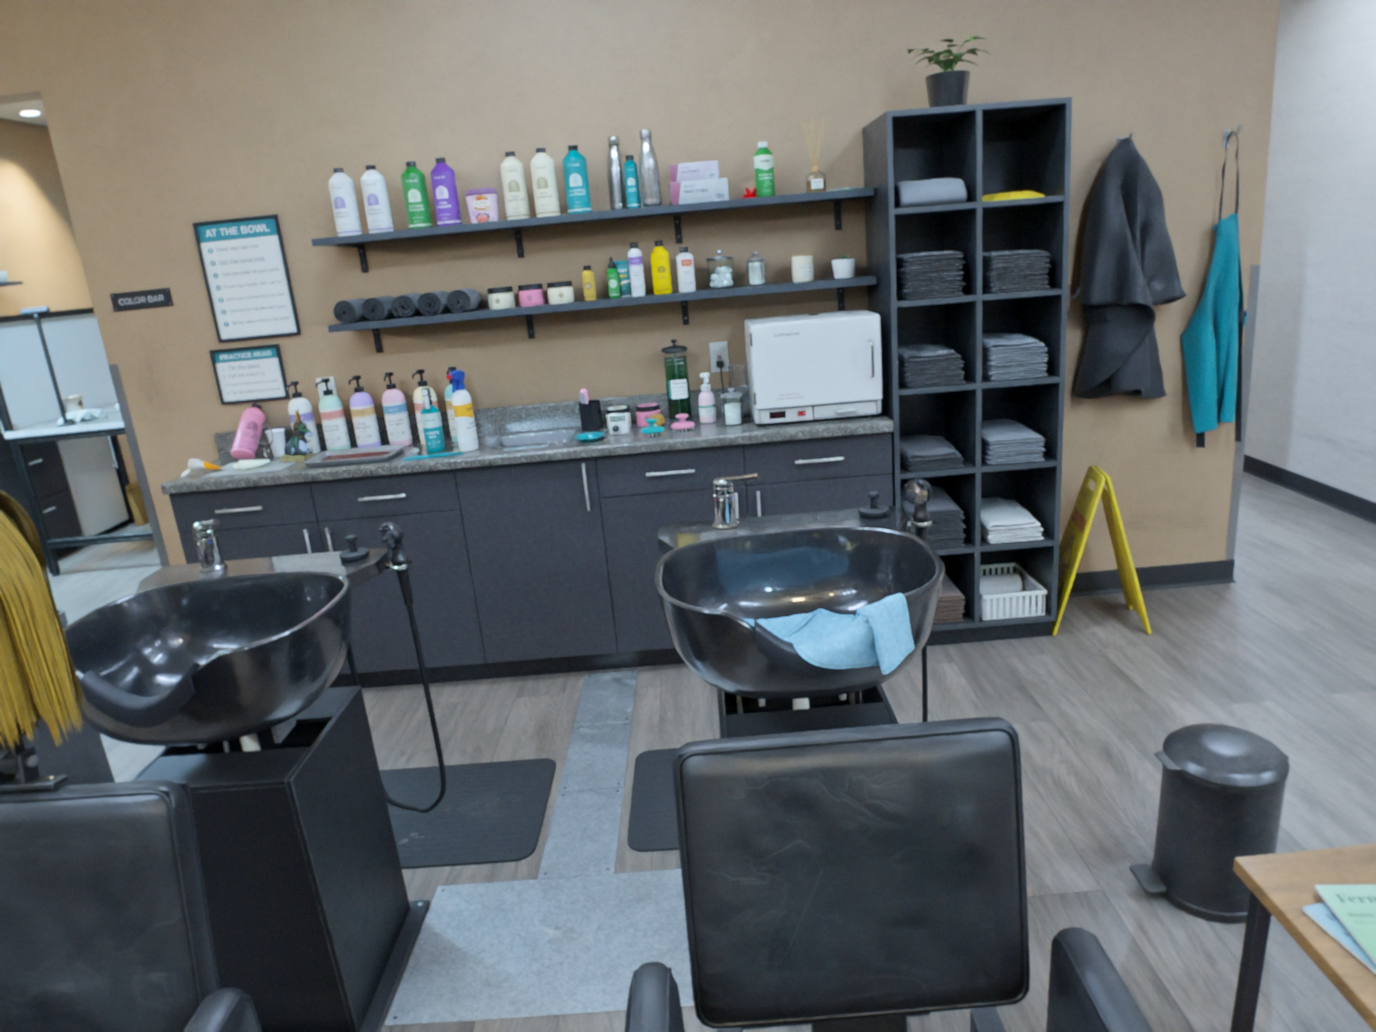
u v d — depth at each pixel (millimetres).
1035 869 2140
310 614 1879
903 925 1182
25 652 1115
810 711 1723
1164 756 1941
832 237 3277
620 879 2235
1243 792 1815
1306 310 4555
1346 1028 1631
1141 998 1749
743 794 1164
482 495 3124
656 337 3377
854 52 3095
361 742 1974
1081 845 2207
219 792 1644
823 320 2998
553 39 3075
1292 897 1290
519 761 2809
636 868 2275
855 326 3002
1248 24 3073
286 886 1706
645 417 3314
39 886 1190
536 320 3354
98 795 1181
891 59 3103
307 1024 1806
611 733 2936
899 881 1173
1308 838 2146
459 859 2359
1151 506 3588
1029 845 2226
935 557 1634
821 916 1178
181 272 3289
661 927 2061
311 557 1968
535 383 3423
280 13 3040
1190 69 3116
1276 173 4685
